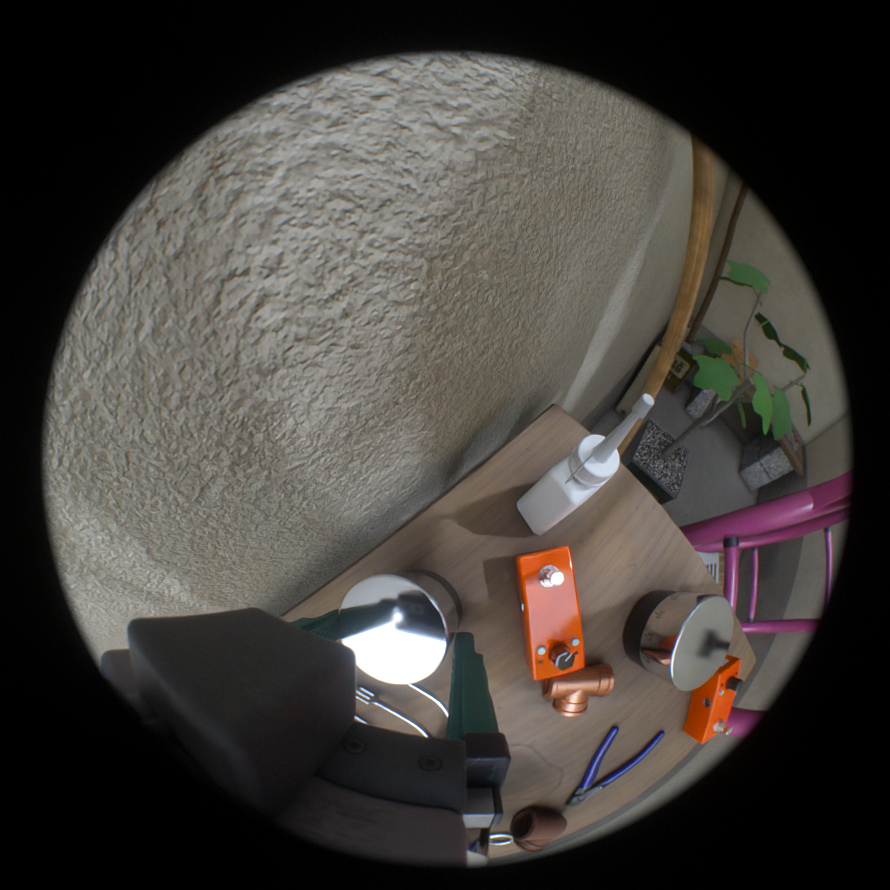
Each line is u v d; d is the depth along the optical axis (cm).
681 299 12.7
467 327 10.9
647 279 20.1
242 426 6.8
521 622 14.2
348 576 18.4
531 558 13.6
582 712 8.4
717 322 60.0
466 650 9.2
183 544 6.9
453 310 9.6
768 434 50.5
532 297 11.8
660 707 7.1
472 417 18.2
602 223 8.7
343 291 6.1
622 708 8.7
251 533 10.6
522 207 6.3
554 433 20.7
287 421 8.2
